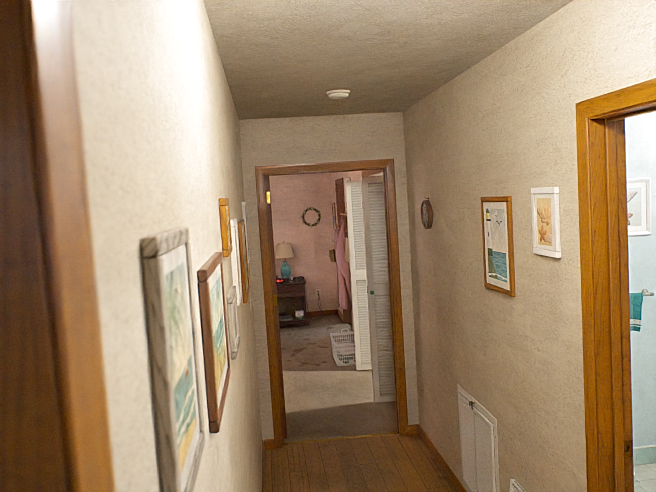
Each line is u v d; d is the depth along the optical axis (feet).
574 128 6.858
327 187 31.637
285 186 31.407
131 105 2.192
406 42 8.083
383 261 17.628
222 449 4.690
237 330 6.940
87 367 1.351
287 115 14.271
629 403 6.814
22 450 1.237
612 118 6.402
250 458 8.801
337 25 7.084
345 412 17.357
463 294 11.211
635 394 12.971
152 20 2.794
